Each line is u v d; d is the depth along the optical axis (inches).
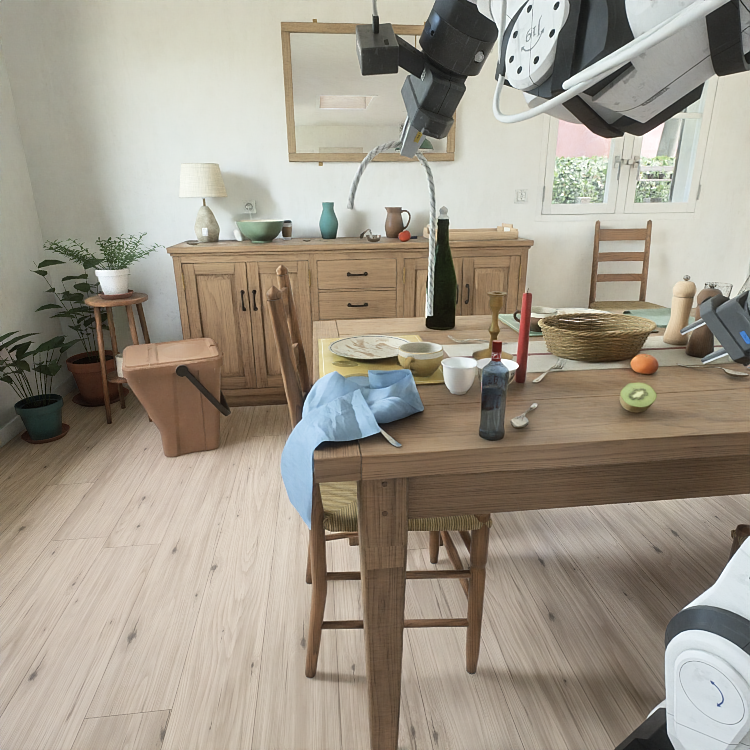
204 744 44.29
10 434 100.81
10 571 65.16
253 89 112.17
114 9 104.89
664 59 14.02
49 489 83.49
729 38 12.94
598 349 45.61
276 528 73.05
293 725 45.80
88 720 46.43
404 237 107.74
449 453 30.92
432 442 31.85
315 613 47.65
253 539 70.75
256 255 105.15
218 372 91.36
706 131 125.71
